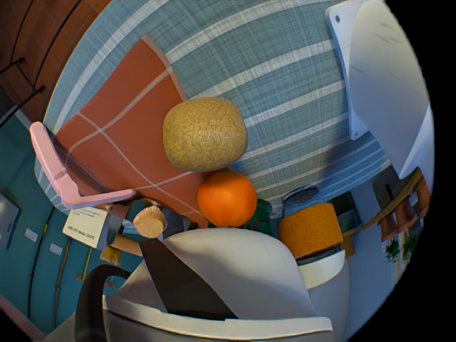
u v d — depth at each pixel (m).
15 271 0.448
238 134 0.070
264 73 0.081
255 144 0.123
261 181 0.161
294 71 0.075
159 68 0.085
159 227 0.203
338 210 1.090
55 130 0.133
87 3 0.502
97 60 0.081
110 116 0.114
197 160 0.072
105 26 0.064
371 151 0.103
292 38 0.060
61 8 0.463
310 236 0.109
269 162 0.137
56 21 0.531
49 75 0.867
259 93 0.091
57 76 0.887
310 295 0.752
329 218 0.110
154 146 0.136
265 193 0.179
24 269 0.581
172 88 0.095
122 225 0.374
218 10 0.058
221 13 0.059
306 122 0.100
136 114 0.113
